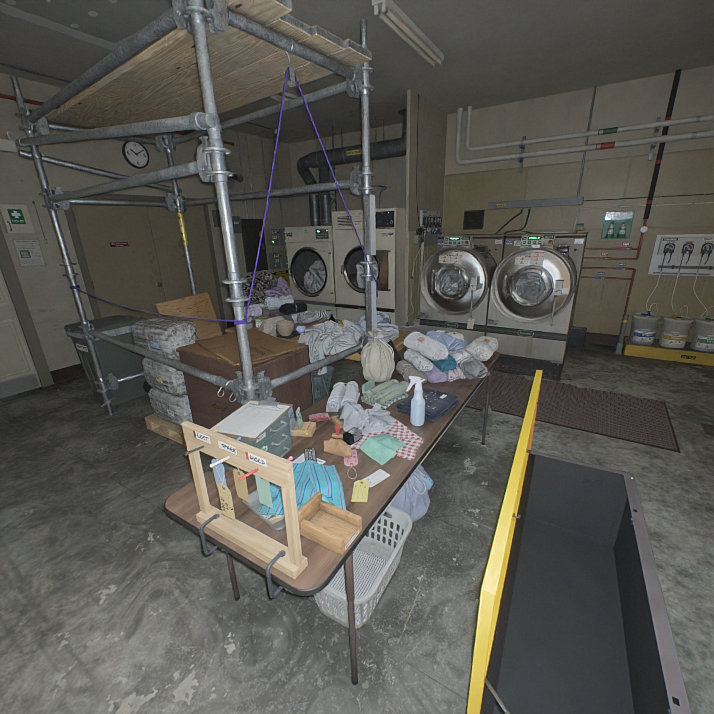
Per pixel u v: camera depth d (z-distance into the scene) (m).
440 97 4.831
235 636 1.648
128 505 2.466
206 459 2.943
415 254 5.376
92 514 2.396
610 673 1.472
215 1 1.454
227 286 6.491
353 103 4.967
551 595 1.788
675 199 4.536
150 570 1.984
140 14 2.821
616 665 1.498
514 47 3.523
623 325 4.891
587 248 5.104
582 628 1.638
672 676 1.036
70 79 3.954
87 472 2.824
